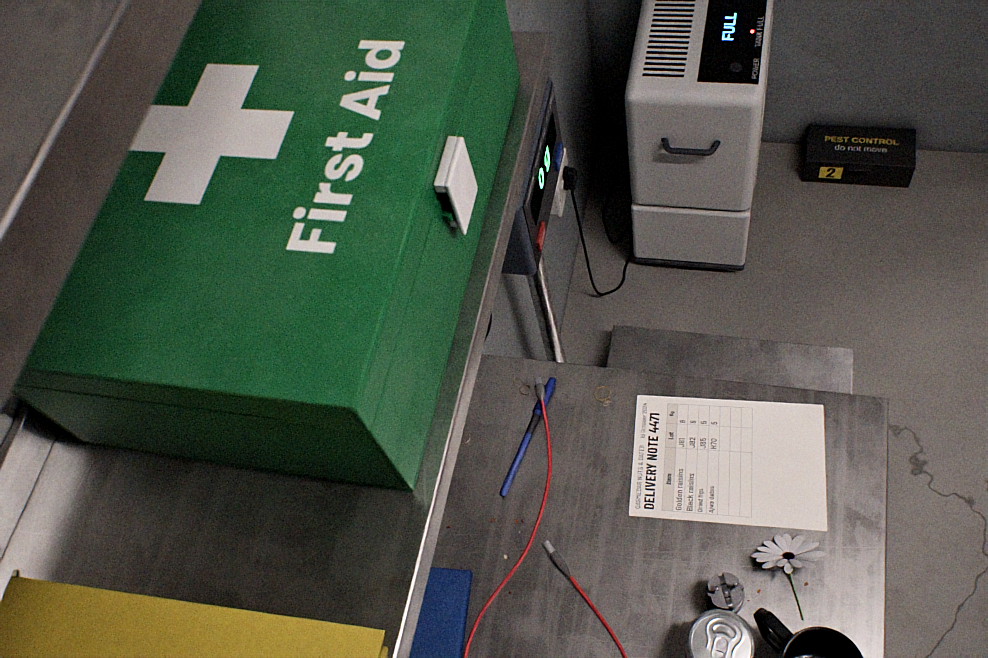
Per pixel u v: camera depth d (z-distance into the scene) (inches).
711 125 67.77
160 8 8.71
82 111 7.84
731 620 34.66
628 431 42.75
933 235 83.64
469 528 41.71
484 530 41.56
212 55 20.37
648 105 67.26
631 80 67.65
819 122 87.71
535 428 43.55
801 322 81.53
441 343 19.91
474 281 21.43
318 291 16.83
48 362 17.02
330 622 17.94
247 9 20.93
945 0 73.33
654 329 80.40
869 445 40.68
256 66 19.97
